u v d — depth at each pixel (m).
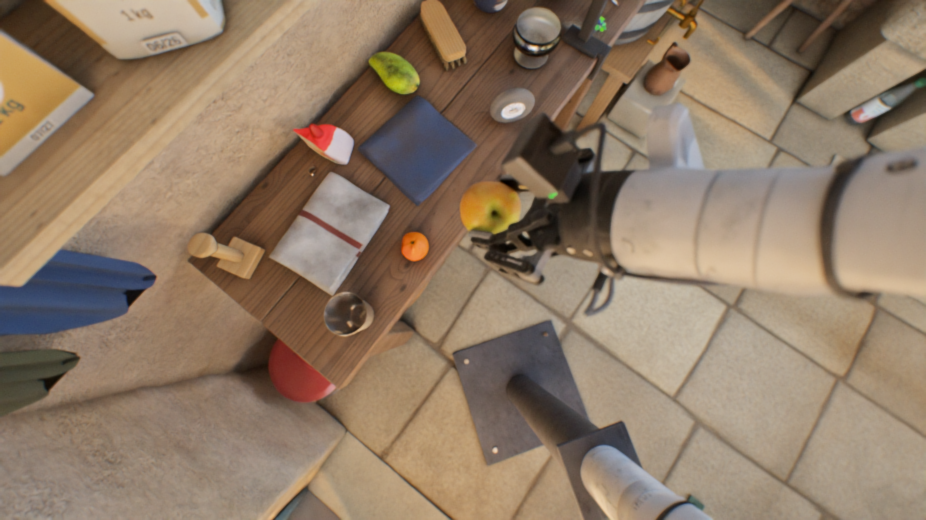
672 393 1.434
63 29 0.335
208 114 0.575
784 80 1.764
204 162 0.638
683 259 0.201
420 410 1.416
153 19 0.296
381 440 1.387
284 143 0.765
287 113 0.719
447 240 0.723
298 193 0.745
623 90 1.748
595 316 1.499
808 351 1.469
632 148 1.685
